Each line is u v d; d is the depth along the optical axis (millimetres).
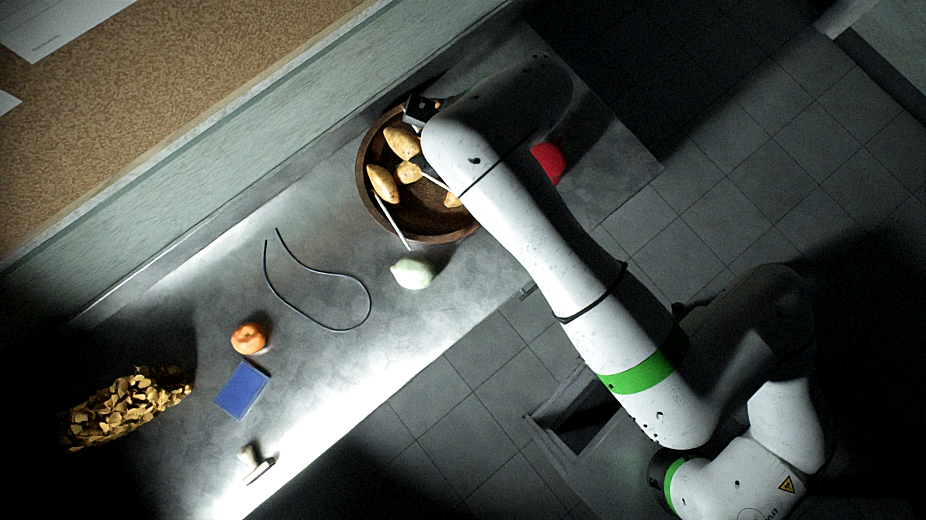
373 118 1084
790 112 2084
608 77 2108
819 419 715
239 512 943
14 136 555
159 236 929
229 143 848
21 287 790
